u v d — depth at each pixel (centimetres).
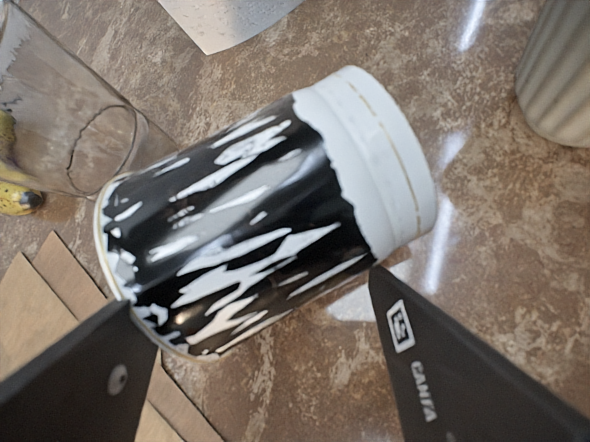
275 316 8.6
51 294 19.6
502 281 10.6
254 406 12.9
